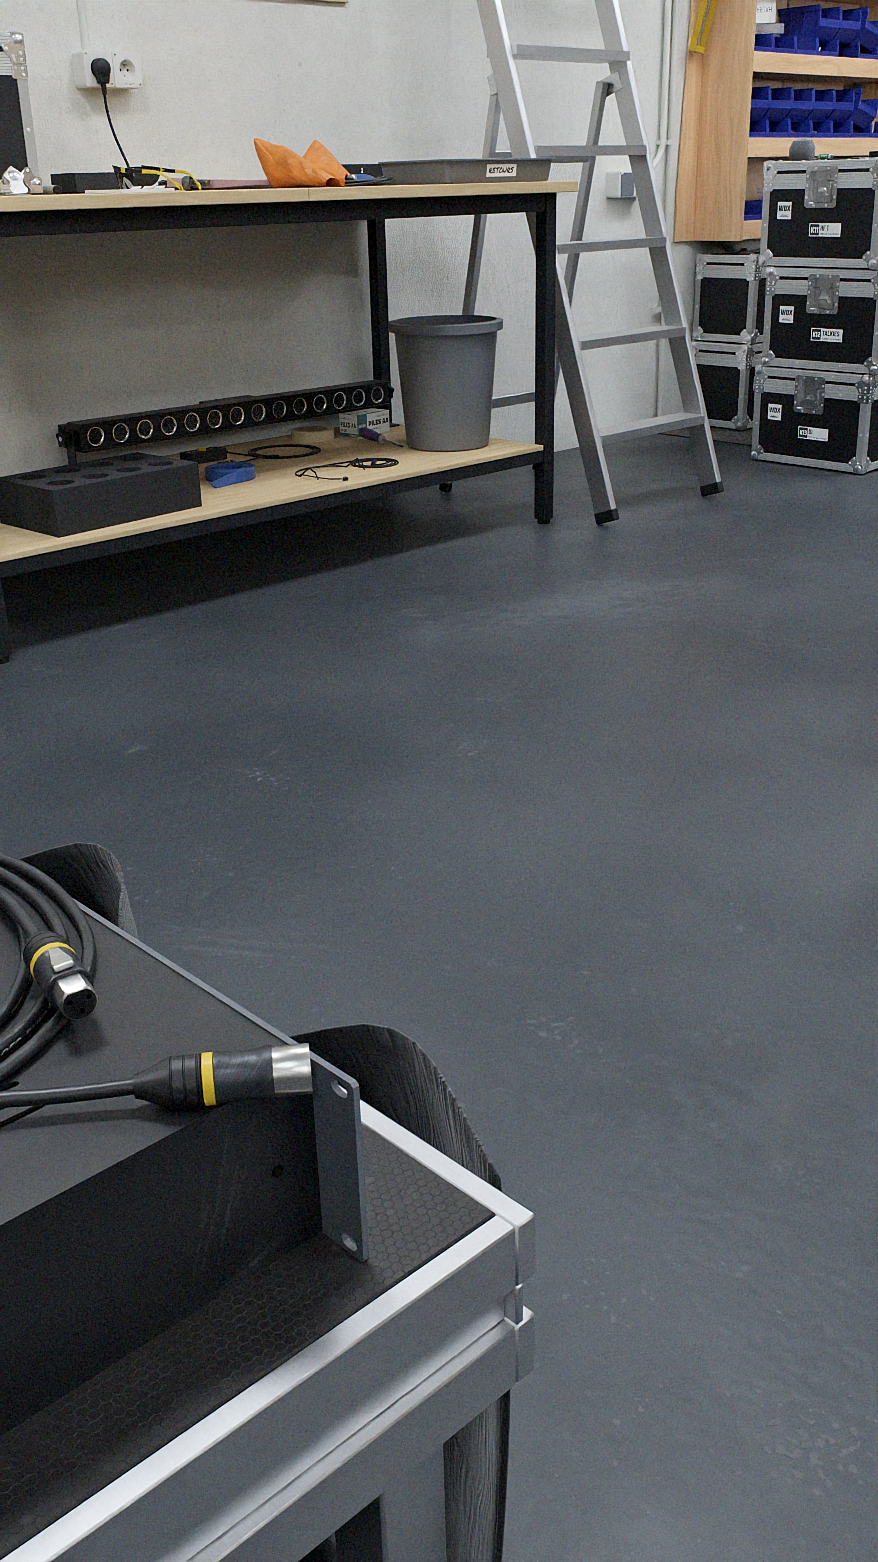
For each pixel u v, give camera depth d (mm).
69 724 2279
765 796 1949
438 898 1695
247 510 2868
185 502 2835
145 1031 570
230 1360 521
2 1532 456
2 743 2207
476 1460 731
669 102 4354
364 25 3520
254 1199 548
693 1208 1175
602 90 3594
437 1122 748
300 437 3550
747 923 1620
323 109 3505
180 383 3438
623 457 4332
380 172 3474
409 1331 551
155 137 3214
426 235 3845
